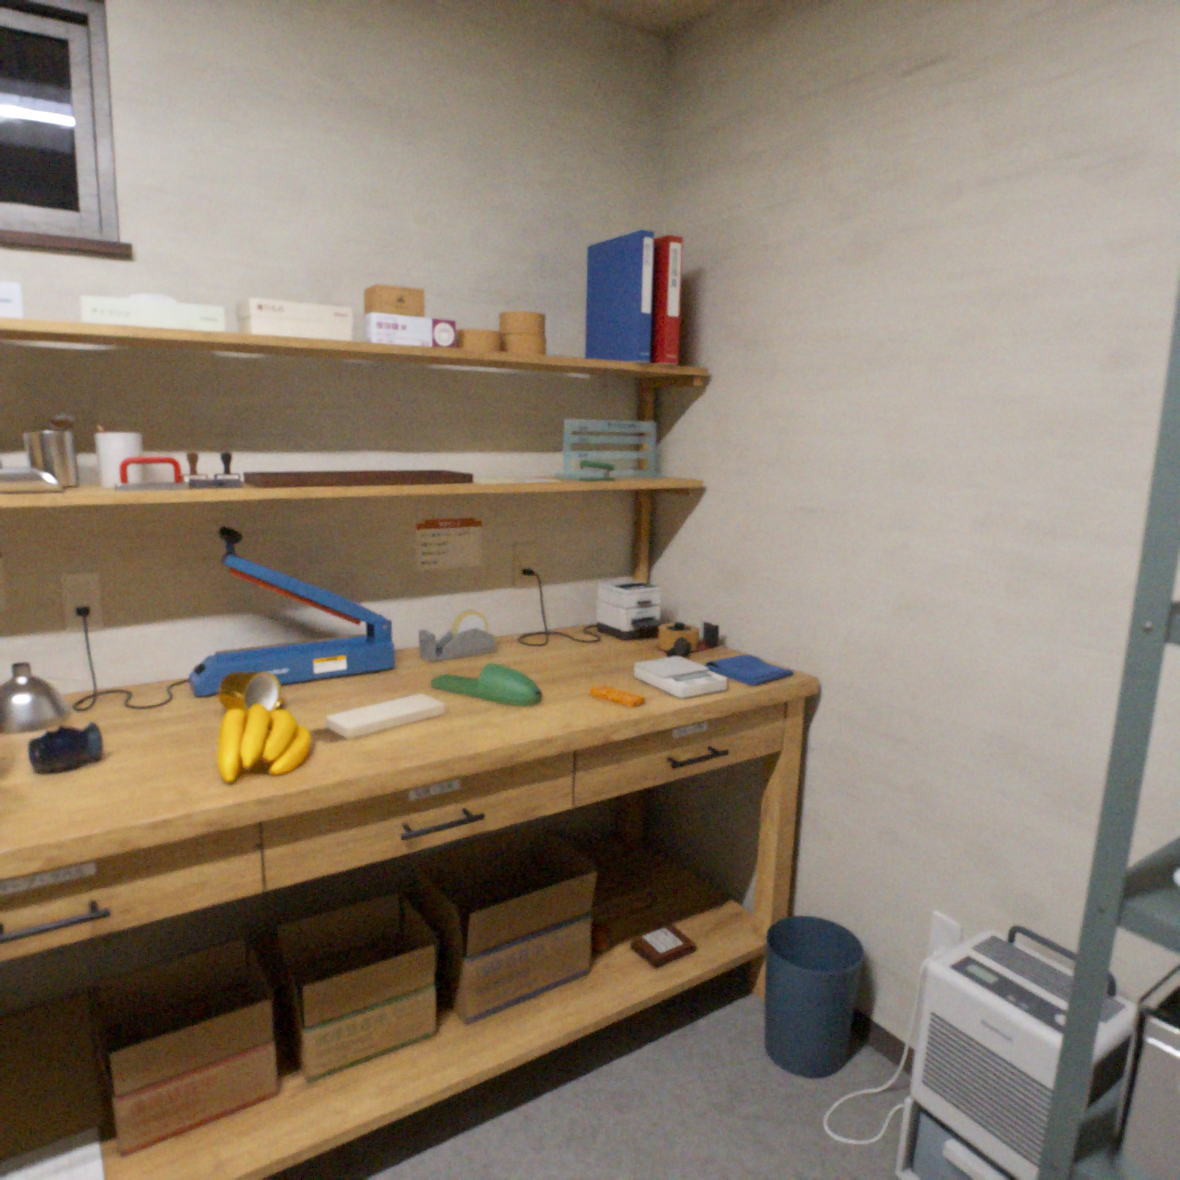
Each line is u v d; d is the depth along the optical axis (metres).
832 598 1.901
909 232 1.649
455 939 1.711
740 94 1.995
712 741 1.794
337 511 1.934
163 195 1.627
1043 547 1.482
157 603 1.753
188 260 1.672
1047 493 1.468
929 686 1.706
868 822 1.869
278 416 1.824
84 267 1.575
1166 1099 0.996
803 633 1.984
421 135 1.888
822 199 1.821
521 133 2.021
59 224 1.600
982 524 1.577
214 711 1.600
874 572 1.797
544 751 1.521
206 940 1.934
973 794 1.642
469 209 1.983
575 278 2.175
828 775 1.957
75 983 1.788
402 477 1.758
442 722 1.575
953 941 1.700
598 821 2.547
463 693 1.738
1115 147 1.320
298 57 1.717
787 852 2.002
